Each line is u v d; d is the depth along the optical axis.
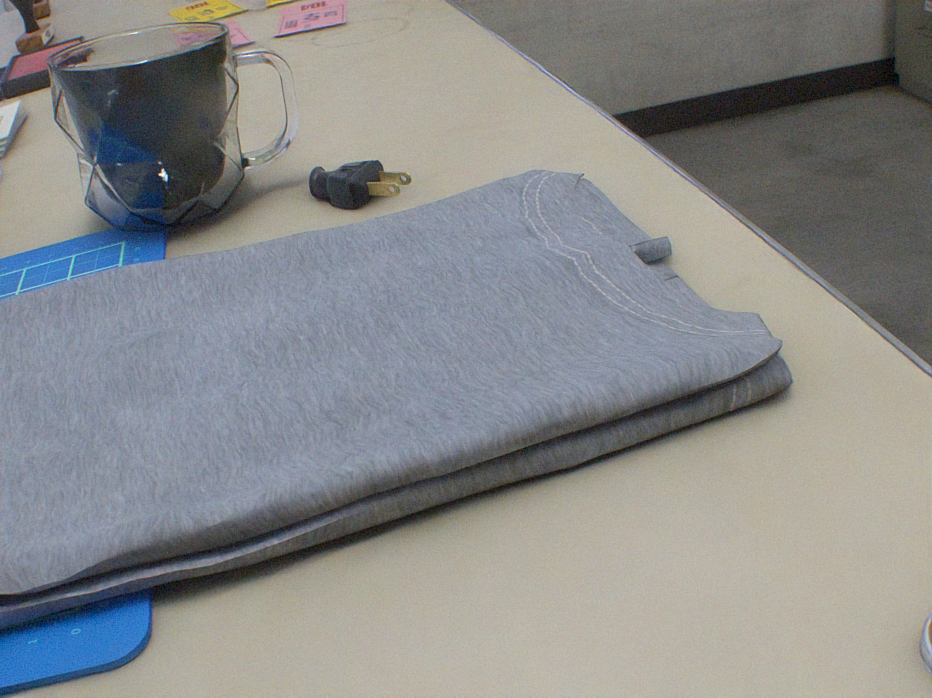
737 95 2.918
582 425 0.282
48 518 0.281
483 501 0.283
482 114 0.557
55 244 0.489
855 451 0.275
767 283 0.359
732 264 0.374
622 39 2.747
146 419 0.326
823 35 2.897
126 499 0.288
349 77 0.663
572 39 2.710
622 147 0.487
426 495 0.276
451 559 0.265
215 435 0.307
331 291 0.381
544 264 0.371
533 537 0.268
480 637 0.241
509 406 0.285
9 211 0.554
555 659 0.231
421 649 0.240
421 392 0.312
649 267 0.376
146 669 0.246
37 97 0.779
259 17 0.881
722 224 0.403
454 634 0.243
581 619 0.240
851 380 0.303
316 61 0.713
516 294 0.356
